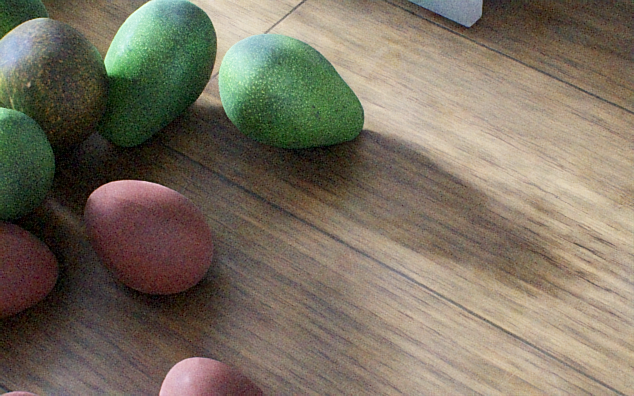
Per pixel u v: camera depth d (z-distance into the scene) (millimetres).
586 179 962
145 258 869
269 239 938
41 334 895
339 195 960
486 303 898
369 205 954
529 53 1042
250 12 1081
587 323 886
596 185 958
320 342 884
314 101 937
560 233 933
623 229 933
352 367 871
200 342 887
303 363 874
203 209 957
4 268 869
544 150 980
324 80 942
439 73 1032
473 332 884
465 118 1002
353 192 962
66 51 921
